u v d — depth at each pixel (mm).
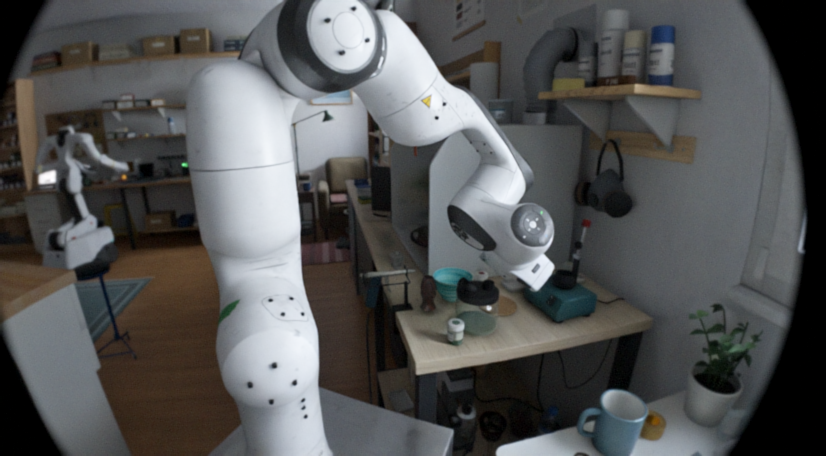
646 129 843
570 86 868
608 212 896
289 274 450
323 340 2205
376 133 3030
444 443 624
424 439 635
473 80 1380
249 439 439
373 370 1930
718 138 658
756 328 584
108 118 3905
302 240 4057
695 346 731
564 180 1046
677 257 780
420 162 1530
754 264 598
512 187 605
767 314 533
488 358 738
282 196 372
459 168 971
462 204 599
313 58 313
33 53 3477
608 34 820
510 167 607
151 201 4253
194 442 1434
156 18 3744
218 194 341
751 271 604
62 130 3014
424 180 1554
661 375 826
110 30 3660
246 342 324
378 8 4212
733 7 564
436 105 463
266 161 350
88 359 1014
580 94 800
